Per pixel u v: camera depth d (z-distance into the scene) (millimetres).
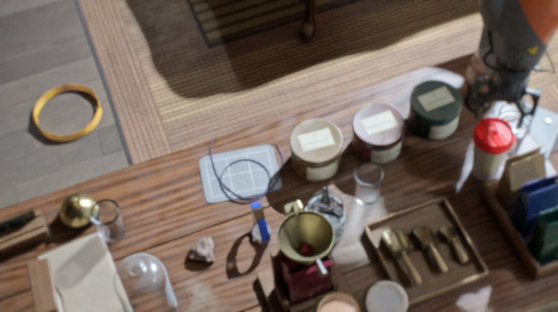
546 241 1704
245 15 3532
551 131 3103
